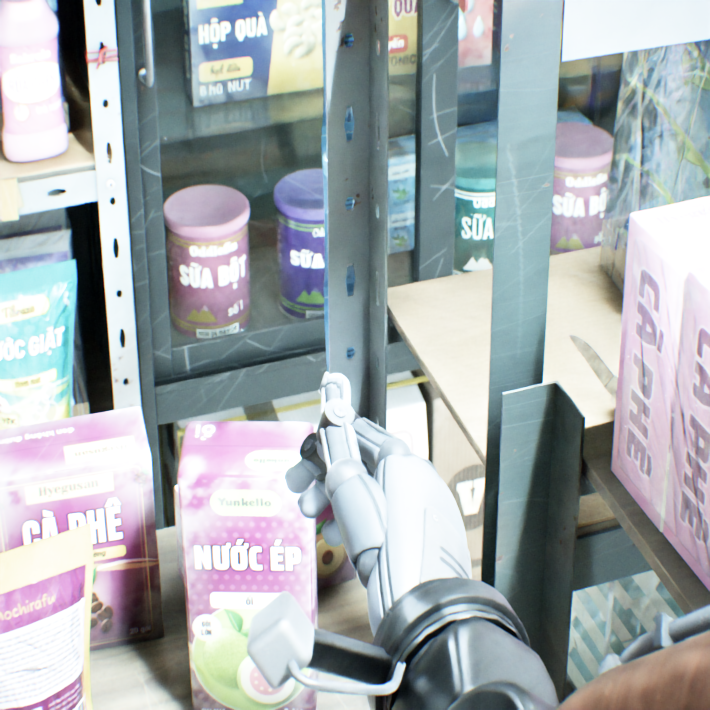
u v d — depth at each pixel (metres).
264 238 2.679
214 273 2.403
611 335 1.300
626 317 0.942
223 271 2.408
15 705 1.136
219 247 2.388
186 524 1.132
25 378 2.278
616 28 0.951
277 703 1.202
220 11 2.258
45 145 2.128
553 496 1.044
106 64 2.076
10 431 1.241
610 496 0.975
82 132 2.204
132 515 1.236
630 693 0.506
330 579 1.340
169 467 2.622
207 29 2.263
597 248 1.414
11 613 1.115
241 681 1.193
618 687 0.512
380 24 1.234
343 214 1.321
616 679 0.516
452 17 2.245
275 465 1.122
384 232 1.299
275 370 2.383
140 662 1.270
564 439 1.013
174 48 2.487
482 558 1.083
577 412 0.988
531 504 1.049
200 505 1.125
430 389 2.582
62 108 2.137
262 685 1.194
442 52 2.262
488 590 0.625
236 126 2.578
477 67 2.682
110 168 2.138
